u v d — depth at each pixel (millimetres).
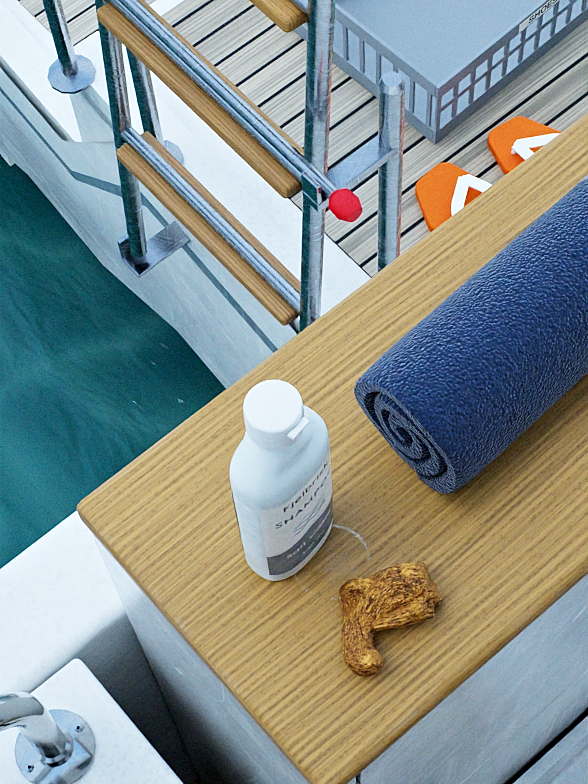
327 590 1007
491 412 971
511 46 2267
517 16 2292
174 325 2671
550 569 1008
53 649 1247
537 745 1642
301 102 2243
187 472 1048
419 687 976
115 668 1344
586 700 1656
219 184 2137
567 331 989
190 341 2638
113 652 1312
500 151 2172
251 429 847
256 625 999
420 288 1105
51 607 1263
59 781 1195
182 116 2245
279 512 906
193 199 1879
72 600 1265
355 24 2142
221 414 1067
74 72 2211
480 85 2238
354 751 960
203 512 1035
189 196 1881
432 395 960
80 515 1043
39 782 1195
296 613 1001
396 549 1018
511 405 979
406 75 2251
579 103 2223
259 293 1833
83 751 1204
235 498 912
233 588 1010
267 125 1502
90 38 2260
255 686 981
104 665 1320
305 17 1390
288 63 2275
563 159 1149
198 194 1883
